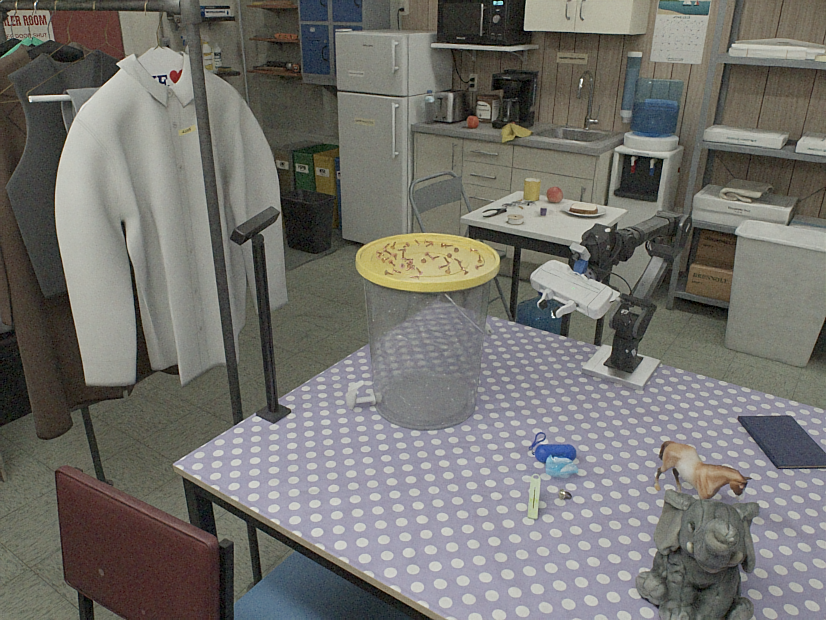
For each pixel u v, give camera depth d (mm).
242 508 1323
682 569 1045
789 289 3188
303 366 3275
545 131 4110
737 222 3582
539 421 1587
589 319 3792
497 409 1633
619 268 4007
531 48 4176
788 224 3612
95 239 1421
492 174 4121
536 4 3873
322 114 5463
